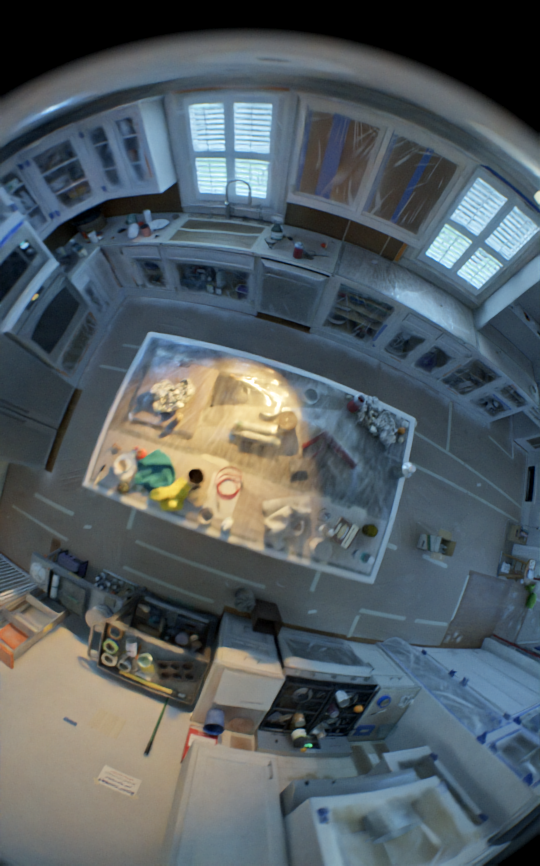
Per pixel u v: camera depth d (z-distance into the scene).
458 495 2.368
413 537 2.334
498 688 1.112
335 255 1.601
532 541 2.047
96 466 1.455
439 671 1.471
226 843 0.293
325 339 2.487
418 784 0.446
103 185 1.037
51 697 0.994
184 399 1.444
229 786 0.634
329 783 0.613
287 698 1.389
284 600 2.288
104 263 1.892
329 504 1.445
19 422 1.723
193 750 0.843
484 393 2.005
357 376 2.456
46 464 2.375
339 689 1.354
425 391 2.456
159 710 1.343
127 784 0.627
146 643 1.494
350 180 0.830
